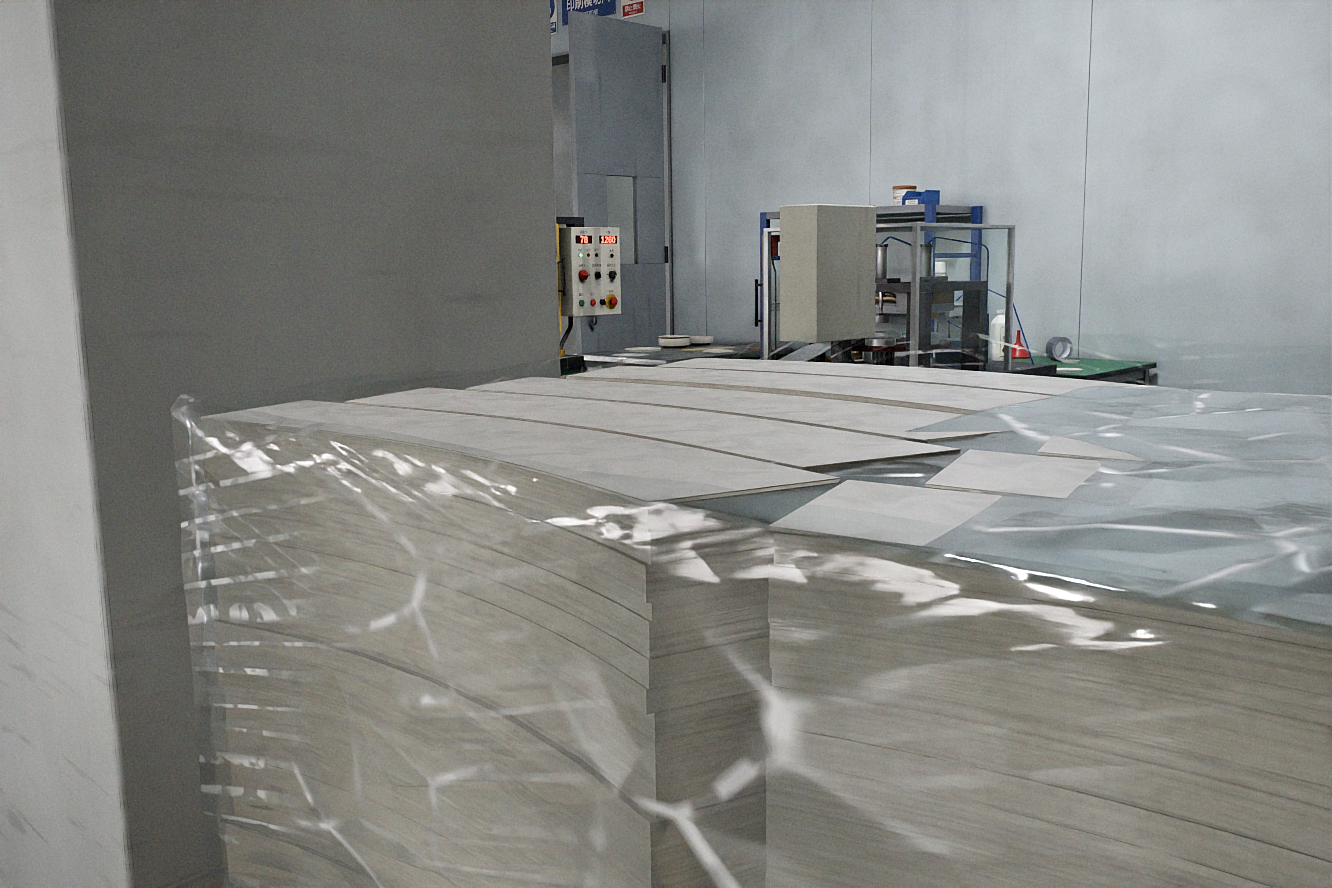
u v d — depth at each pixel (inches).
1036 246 209.18
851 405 29.32
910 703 15.38
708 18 256.45
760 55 247.61
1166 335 194.91
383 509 25.25
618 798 19.17
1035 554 14.44
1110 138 197.54
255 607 28.46
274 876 29.34
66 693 52.84
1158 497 17.71
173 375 49.39
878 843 15.80
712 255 263.96
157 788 50.61
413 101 56.60
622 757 19.25
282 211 52.24
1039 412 26.64
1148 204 194.41
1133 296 198.01
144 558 49.24
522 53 61.09
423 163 57.34
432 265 58.29
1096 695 13.92
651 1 267.78
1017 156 209.67
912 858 15.59
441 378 59.34
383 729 26.03
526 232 62.42
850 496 17.85
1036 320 210.87
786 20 241.78
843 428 25.41
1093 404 27.93
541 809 21.76
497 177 60.68
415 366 58.14
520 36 60.89
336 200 54.12
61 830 55.87
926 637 15.06
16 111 48.29
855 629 15.55
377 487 25.20
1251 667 12.79
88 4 45.58
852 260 135.26
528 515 21.35
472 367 60.69
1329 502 17.20
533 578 21.37
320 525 26.75
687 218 267.99
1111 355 201.91
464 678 23.88
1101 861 14.13
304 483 26.83
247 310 51.49
